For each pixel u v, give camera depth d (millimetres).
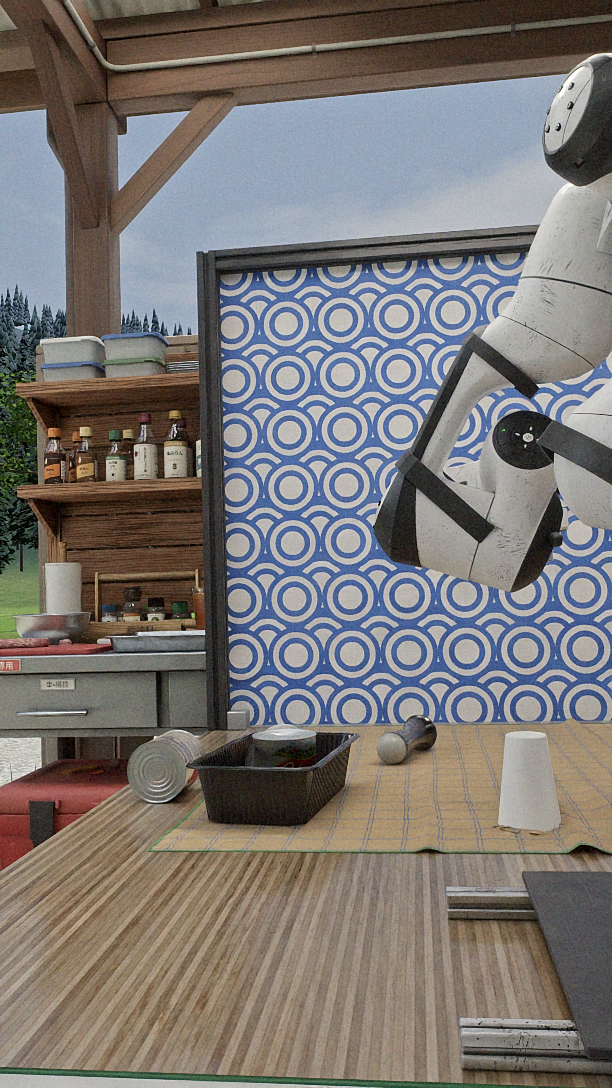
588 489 629
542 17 2723
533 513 871
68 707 2050
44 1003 592
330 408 1803
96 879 850
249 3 2837
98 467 2740
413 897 774
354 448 1792
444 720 1740
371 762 1378
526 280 858
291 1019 560
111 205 2886
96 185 2865
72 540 2737
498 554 876
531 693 1723
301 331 1819
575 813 1031
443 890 789
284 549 1798
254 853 919
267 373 1823
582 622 1719
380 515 914
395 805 1100
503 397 1762
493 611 1741
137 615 2529
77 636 2395
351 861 882
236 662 1797
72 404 2717
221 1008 578
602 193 778
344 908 752
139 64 2856
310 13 2809
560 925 632
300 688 1778
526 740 979
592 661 1713
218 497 1780
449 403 889
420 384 1783
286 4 2821
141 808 1129
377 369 1796
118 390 2552
